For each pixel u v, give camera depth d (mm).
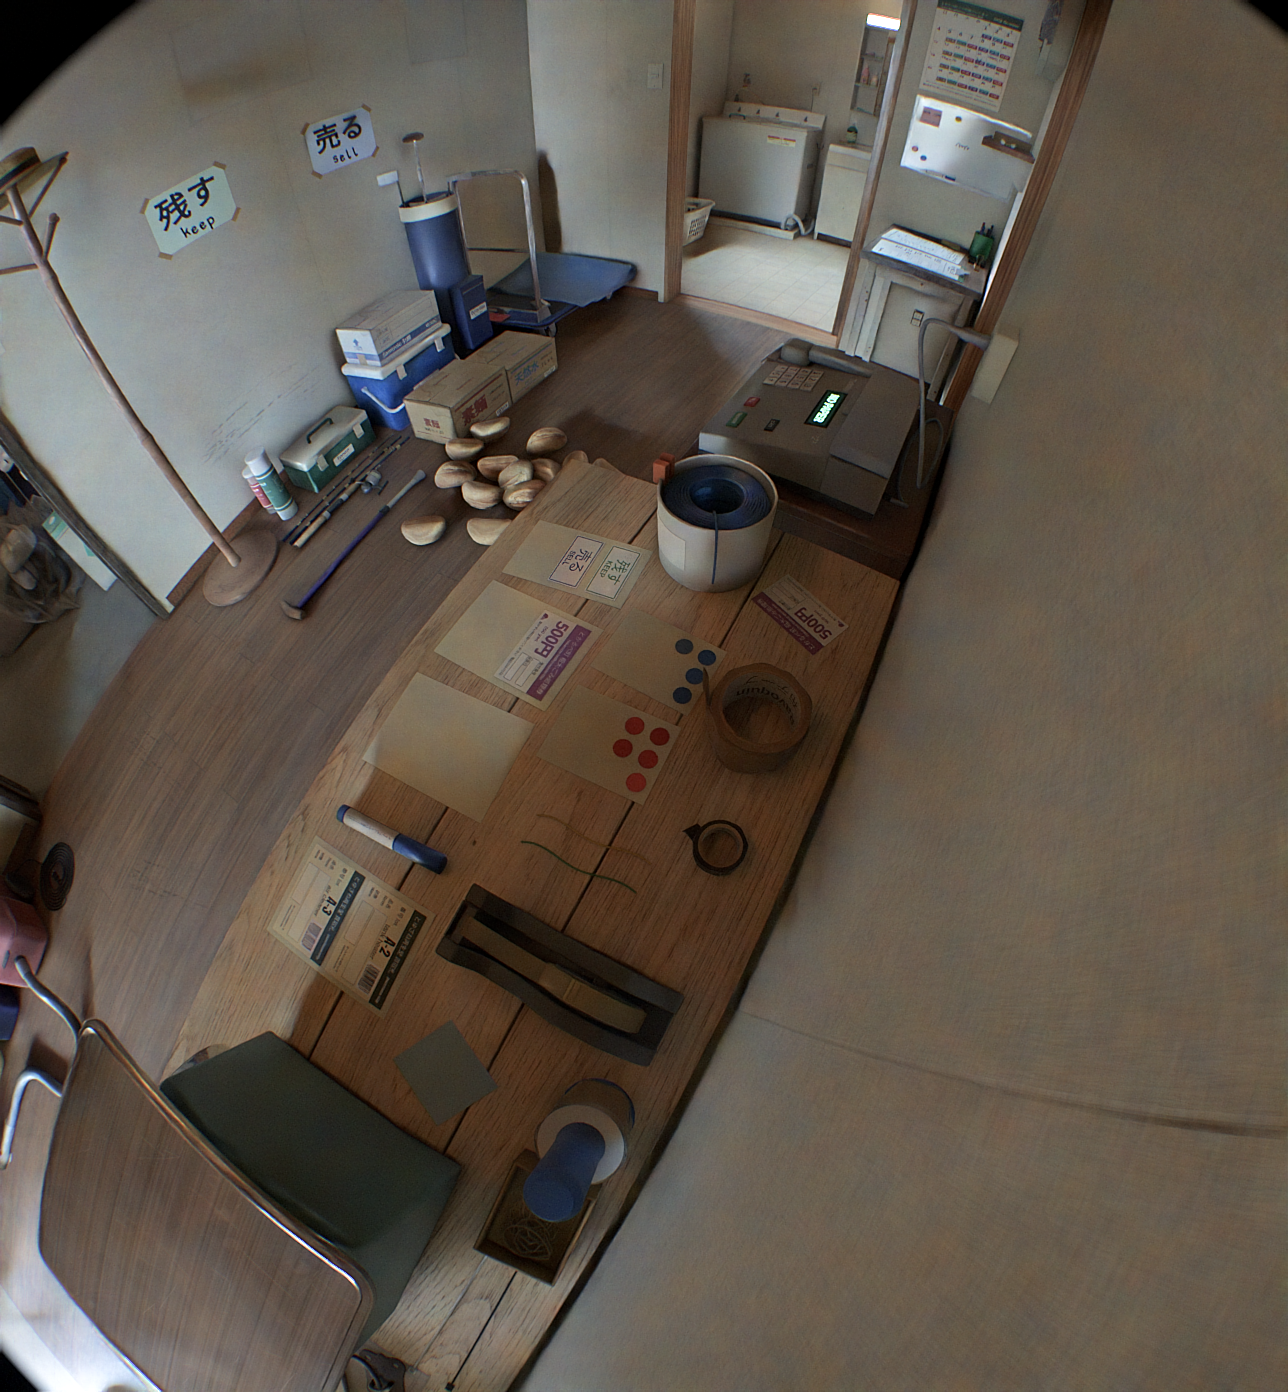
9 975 820
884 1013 174
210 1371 111
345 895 503
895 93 1144
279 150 886
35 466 794
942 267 1415
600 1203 402
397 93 1045
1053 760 139
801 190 2861
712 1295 148
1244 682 69
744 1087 303
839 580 695
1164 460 116
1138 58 124
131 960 1051
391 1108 422
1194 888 67
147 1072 929
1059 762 135
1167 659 97
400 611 1554
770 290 2604
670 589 674
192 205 781
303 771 1332
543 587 668
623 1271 288
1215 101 59
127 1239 142
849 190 2689
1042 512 225
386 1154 342
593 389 2051
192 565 1554
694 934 514
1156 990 65
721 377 2125
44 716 1328
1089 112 281
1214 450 90
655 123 1565
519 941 490
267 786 1306
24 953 886
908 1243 84
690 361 2175
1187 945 63
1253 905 53
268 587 1586
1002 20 689
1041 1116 75
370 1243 225
